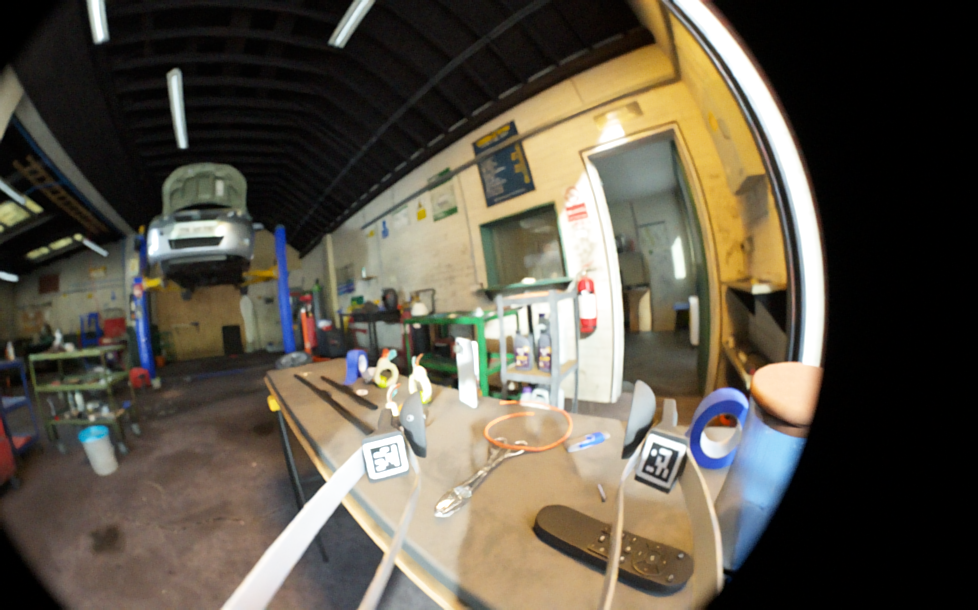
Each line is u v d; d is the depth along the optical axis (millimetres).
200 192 3331
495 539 173
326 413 581
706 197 746
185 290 4807
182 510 854
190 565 517
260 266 7803
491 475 281
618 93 1052
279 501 1091
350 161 3803
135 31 893
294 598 491
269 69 2249
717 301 776
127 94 1593
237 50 1787
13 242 1836
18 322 2799
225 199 3596
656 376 1570
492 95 2007
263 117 3116
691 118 641
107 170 2252
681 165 935
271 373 1042
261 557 677
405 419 132
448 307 3118
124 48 974
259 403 2753
